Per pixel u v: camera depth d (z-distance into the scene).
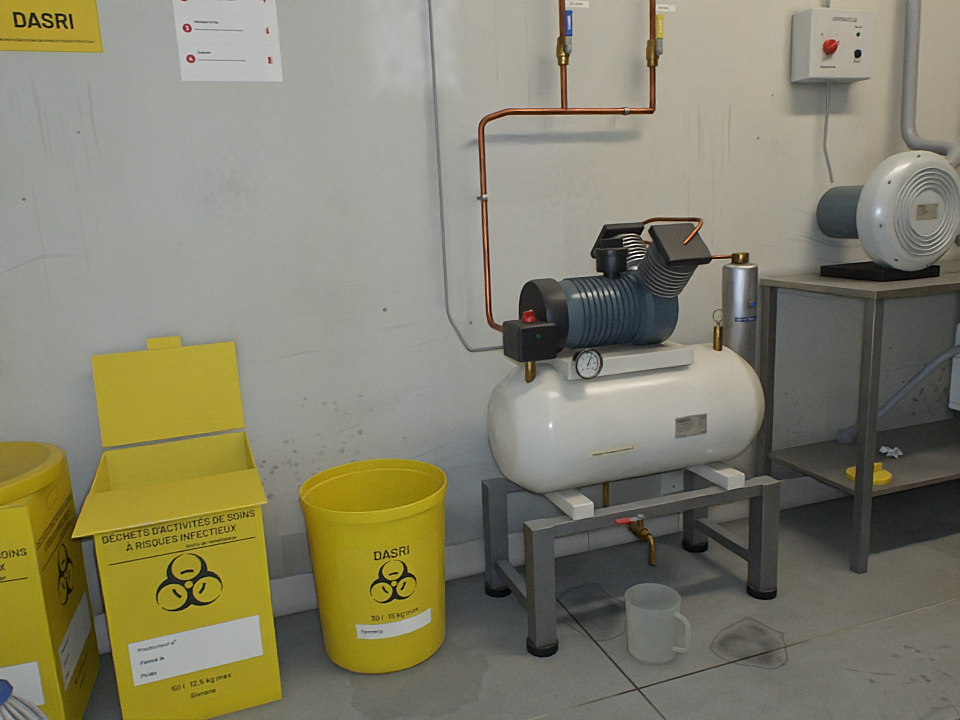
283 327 1.759
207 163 1.643
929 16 2.224
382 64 1.728
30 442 1.557
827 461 2.161
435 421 1.928
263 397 1.772
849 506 2.365
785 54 2.082
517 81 1.842
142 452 1.646
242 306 1.720
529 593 1.658
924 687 1.499
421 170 1.802
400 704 1.520
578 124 1.915
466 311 1.903
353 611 1.584
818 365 2.317
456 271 1.876
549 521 1.639
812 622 1.741
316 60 1.680
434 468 1.767
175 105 1.602
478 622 1.805
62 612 1.462
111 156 1.579
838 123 2.183
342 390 1.832
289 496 1.835
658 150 2.004
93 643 1.659
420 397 1.903
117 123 1.572
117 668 1.420
